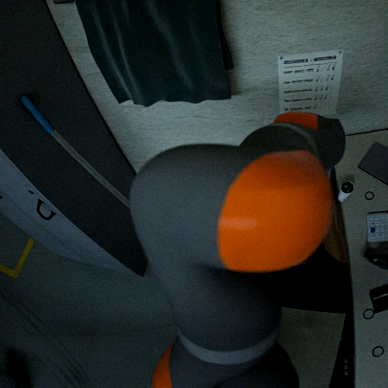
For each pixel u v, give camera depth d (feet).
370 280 1.682
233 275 0.833
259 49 2.990
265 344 0.646
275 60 3.019
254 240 0.636
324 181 0.768
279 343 1.440
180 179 0.829
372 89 2.978
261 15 2.805
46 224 3.189
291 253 0.617
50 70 3.109
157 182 0.867
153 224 0.816
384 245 1.931
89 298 3.623
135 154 4.324
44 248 4.637
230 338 0.639
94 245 3.210
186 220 0.737
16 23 2.707
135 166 4.514
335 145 1.545
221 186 0.753
